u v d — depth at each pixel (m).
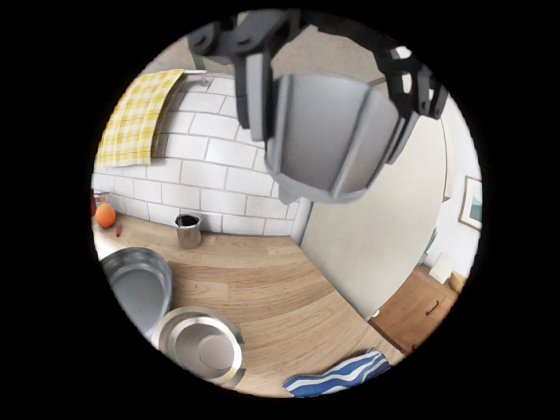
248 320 0.096
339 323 0.101
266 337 0.074
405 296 0.280
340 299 0.158
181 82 0.083
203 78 0.112
